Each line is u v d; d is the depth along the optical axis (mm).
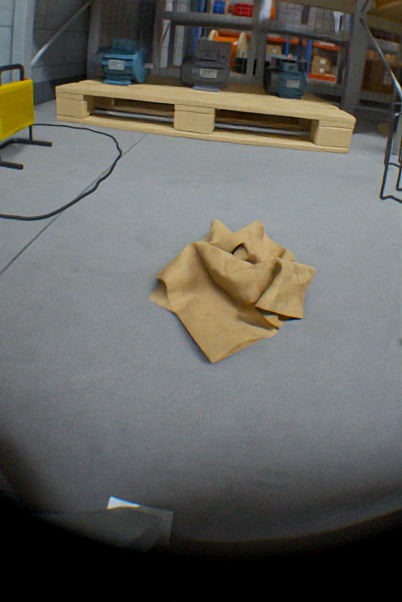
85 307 255
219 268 290
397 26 1516
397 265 379
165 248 407
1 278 242
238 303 299
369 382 174
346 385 177
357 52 1558
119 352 205
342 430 119
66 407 114
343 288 338
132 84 1190
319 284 350
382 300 304
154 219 482
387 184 725
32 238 346
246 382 191
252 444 114
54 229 386
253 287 281
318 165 846
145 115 1239
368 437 102
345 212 567
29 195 461
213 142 972
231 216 527
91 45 1595
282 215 546
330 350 230
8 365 128
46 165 606
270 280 293
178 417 140
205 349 220
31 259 301
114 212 480
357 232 488
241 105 955
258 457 99
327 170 810
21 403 92
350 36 1584
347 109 1639
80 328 221
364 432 109
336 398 162
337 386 177
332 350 230
